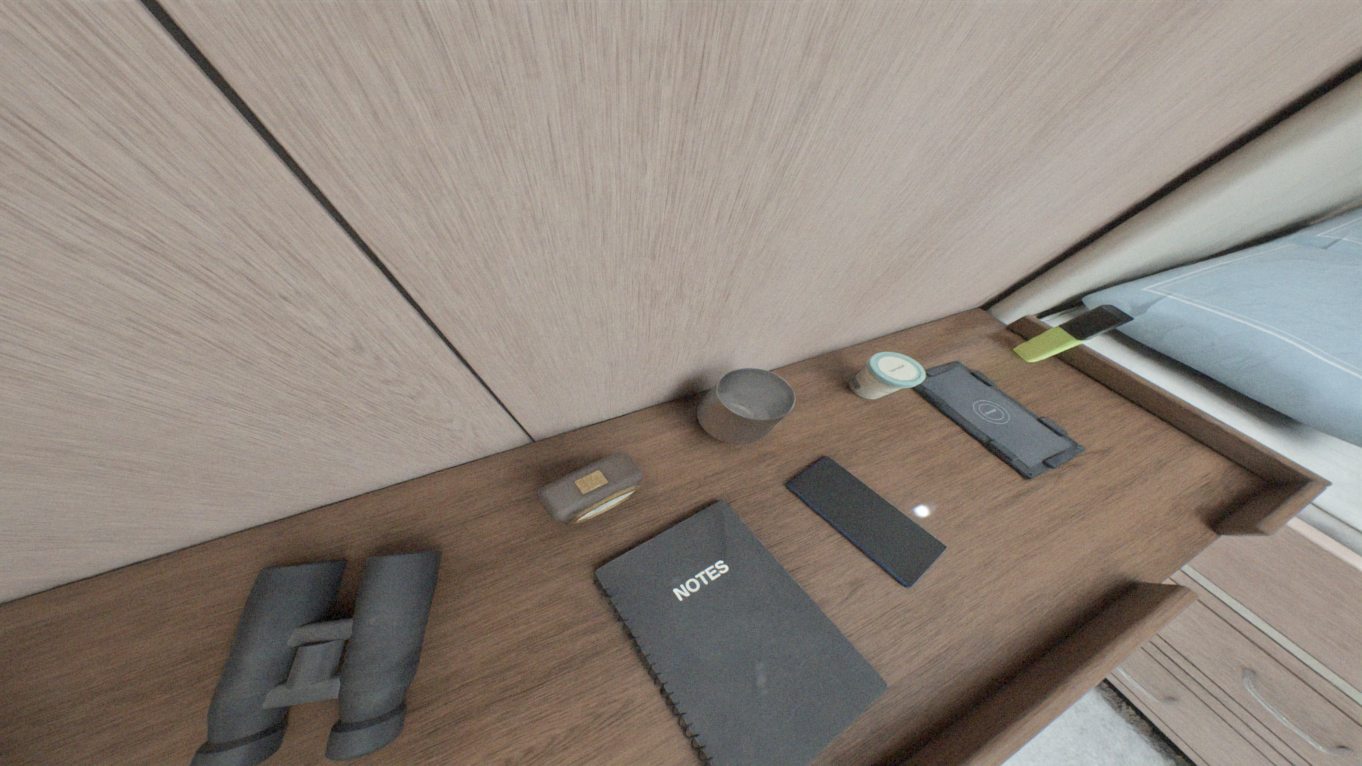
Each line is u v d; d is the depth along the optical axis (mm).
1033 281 537
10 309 114
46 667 263
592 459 390
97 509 224
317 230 127
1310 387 439
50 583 289
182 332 142
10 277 107
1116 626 296
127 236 109
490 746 249
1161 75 223
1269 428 482
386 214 130
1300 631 454
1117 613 310
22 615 281
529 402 311
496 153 125
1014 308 568
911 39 143
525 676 274
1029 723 248
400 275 154
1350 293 489
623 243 185
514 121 119
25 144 86
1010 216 329
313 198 118
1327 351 441
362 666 239
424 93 104
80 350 134
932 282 414
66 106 83
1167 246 513
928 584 329
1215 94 267
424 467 356
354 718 228
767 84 138
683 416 432
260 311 146
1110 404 480
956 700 278
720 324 311
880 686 273
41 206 96
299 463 263
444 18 92
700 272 232
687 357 349
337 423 235
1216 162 400
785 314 342
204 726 248
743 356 405
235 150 100
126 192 100
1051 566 345
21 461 170
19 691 254
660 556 322
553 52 106
